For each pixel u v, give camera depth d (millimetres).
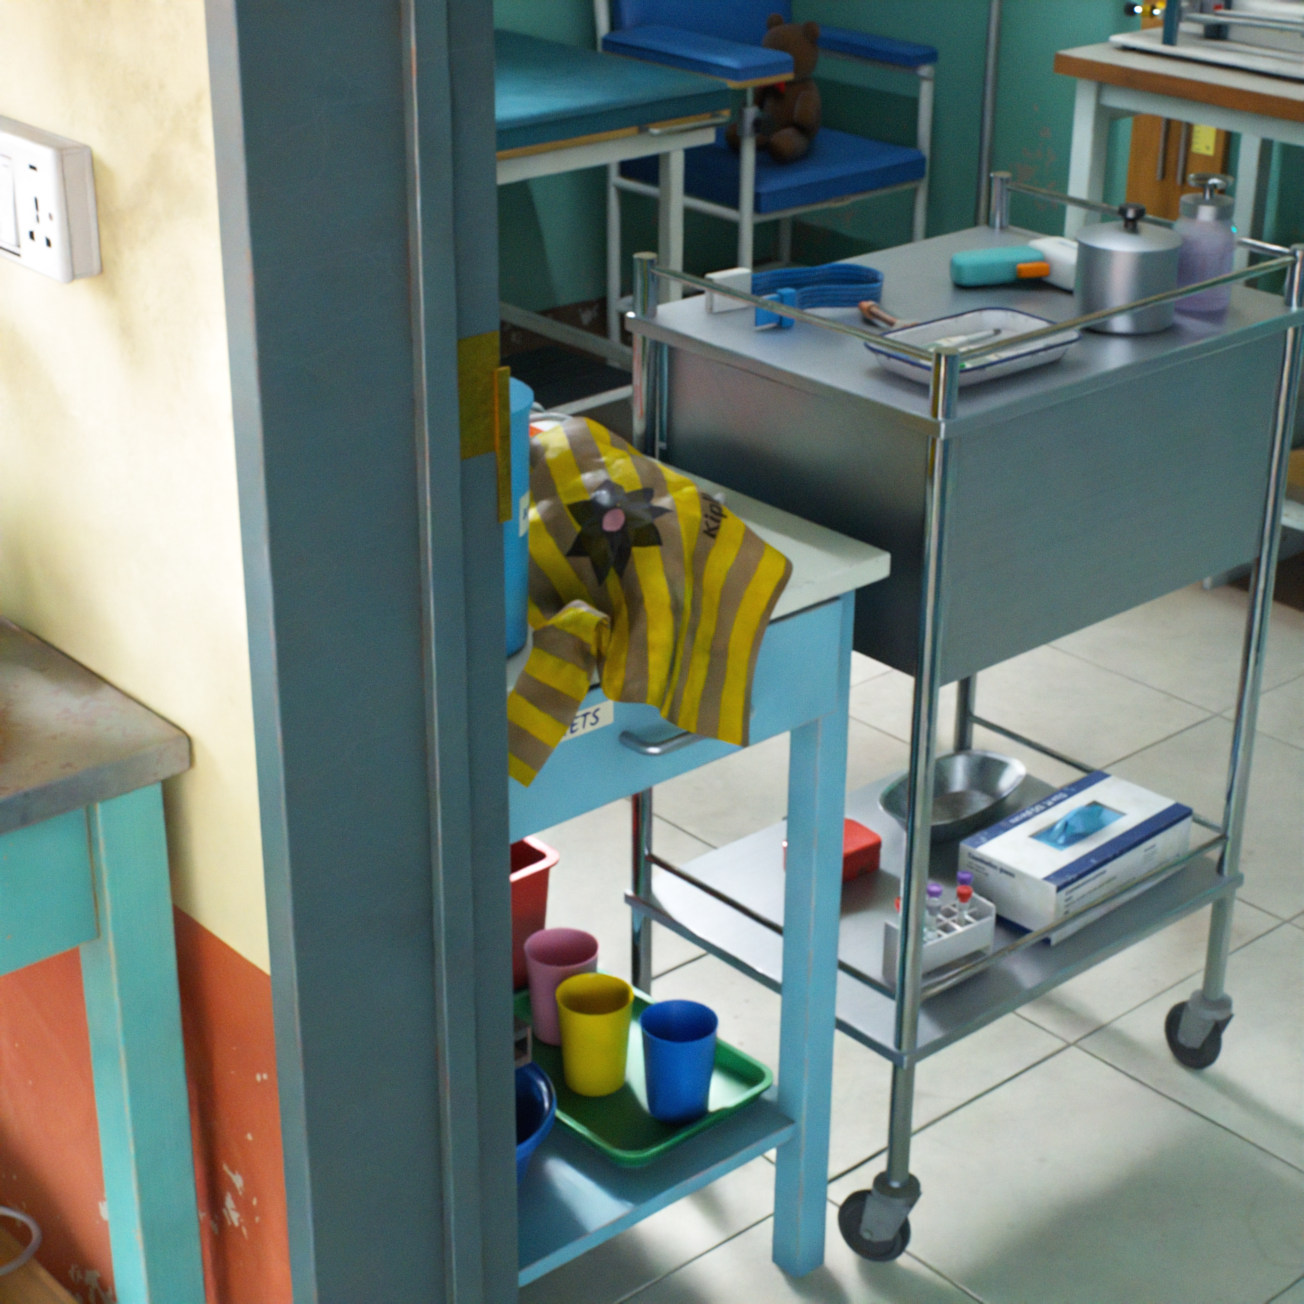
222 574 1544
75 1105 1978
